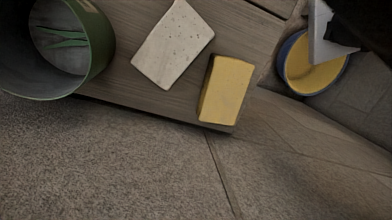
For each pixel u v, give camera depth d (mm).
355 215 244
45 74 206
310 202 233
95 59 166
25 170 135
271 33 260
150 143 220
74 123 202
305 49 1114
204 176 202
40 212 115
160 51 217
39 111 198
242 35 255
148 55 217
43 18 208
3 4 167
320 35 257
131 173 169
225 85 249
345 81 1042
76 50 227
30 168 138
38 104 208
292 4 248
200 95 275
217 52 260
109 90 258
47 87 186
